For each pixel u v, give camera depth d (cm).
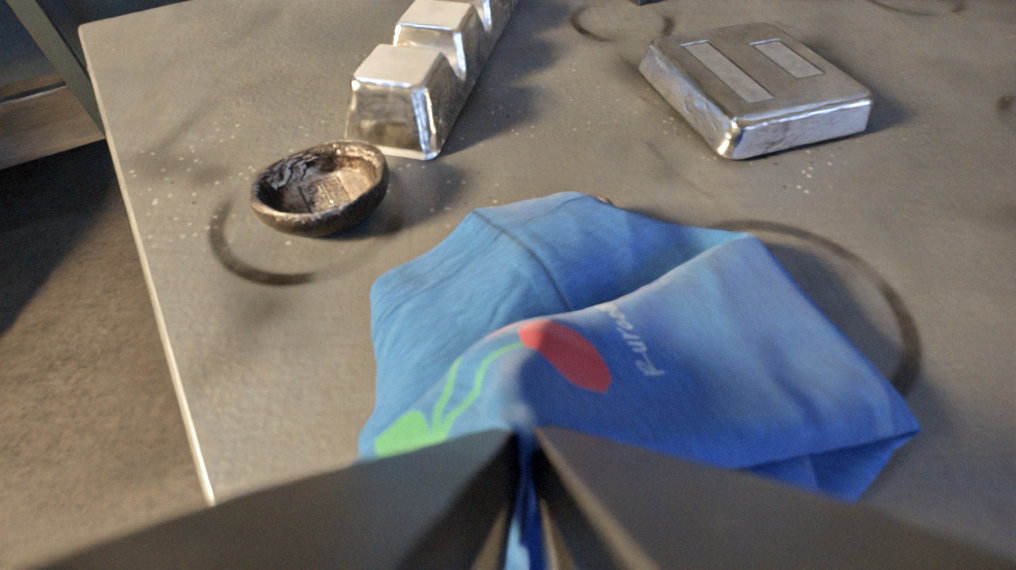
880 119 26.3
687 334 14.6
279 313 18.3
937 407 16.0
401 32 26.5
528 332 11.7
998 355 17.2
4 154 131.2
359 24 33.2
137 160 24.0
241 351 17.3
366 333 17.8
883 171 23.5
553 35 32.2
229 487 14.4
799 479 12.9
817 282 19.3
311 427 15.6
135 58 30.3
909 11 34.5
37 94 148.4
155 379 116.2
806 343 14.9
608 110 26.8
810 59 26.2
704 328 14.8
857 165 23.8
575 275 16.1
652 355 13.5
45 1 144.6
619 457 5.7
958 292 19.0
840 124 24.2
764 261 16.8
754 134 22.9
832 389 13.6
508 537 7.7
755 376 13.7
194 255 20.1
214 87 28.2
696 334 14.7
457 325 14.5
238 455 15.0
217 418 15.8
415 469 5.2
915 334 17.8
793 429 12.5
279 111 26.7
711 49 26.9
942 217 21.6
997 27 33.0
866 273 19.6
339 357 17.2
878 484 14.5
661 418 11.3
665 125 25.9
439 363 13.6
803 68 25.7
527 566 8.5
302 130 25.6
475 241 17.3
